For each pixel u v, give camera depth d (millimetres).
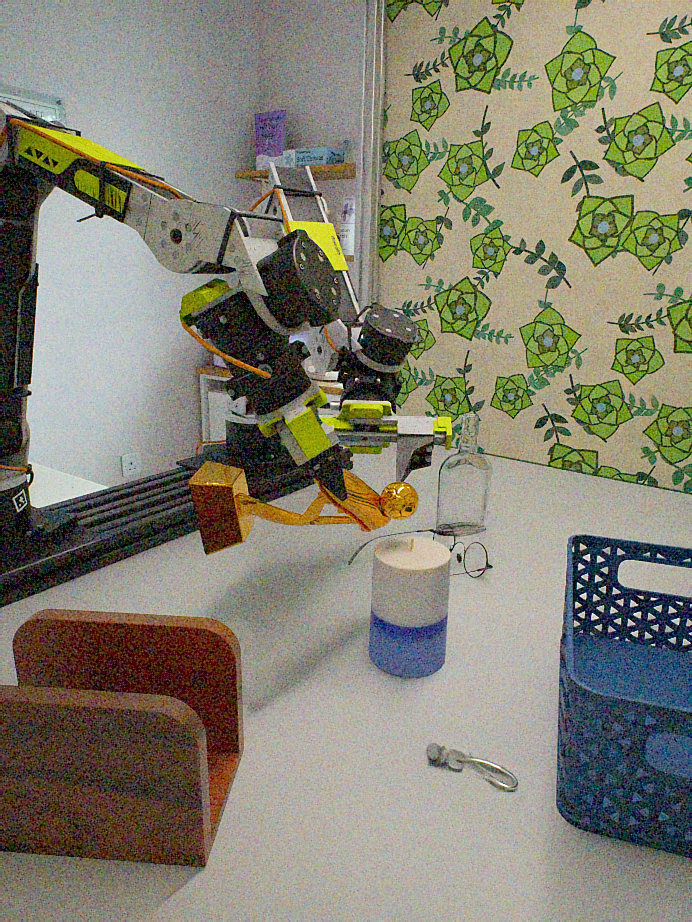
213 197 2643
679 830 421
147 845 407
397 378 787
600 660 627
